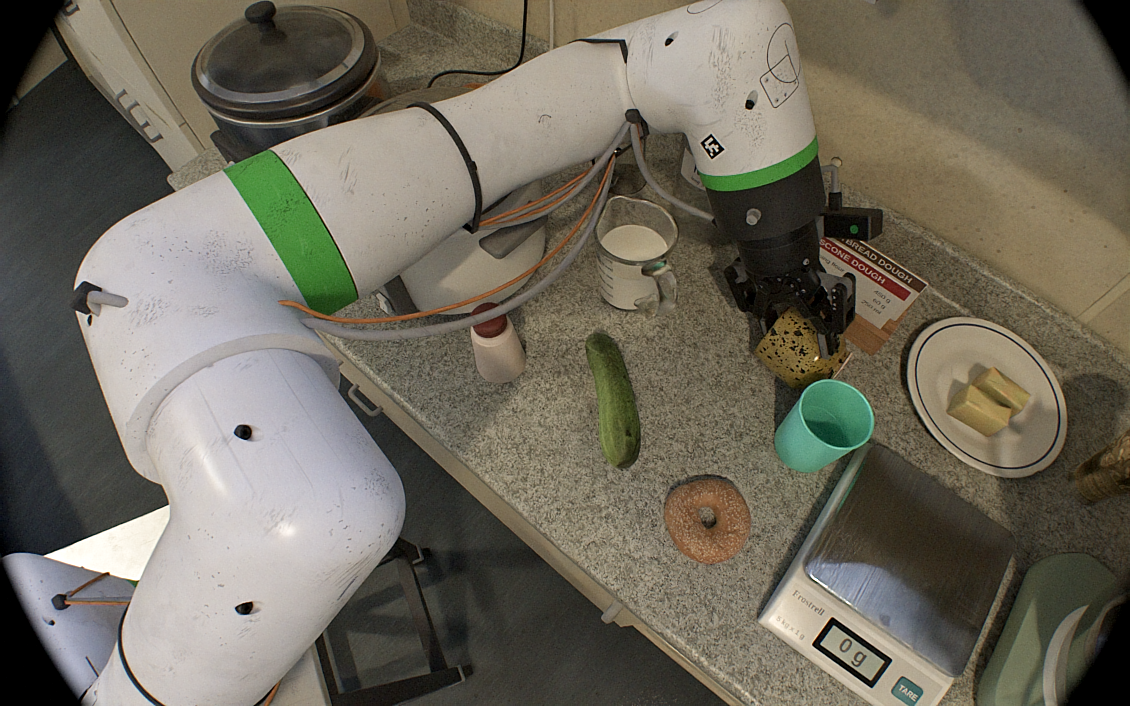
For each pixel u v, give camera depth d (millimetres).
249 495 220
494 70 959
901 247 685
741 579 525
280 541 217
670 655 1155
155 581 235
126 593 493
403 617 1307
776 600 491
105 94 2339
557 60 436
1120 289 524
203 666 233
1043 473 566
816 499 564
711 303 693
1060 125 471
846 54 582
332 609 254
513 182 434
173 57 822
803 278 498
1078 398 611
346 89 652
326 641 1275
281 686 554
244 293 284
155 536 637
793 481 574
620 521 557
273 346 278
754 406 620
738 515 531
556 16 833
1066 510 542
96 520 1419
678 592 521
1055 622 447
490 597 1330
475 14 928
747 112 389
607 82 443
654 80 420
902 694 440
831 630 471
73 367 1686
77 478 1484
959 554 481
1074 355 601
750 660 487
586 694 1215
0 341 1750
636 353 658
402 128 366
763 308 559
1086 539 523
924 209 650
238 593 221
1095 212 498
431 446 1064
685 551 524
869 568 479
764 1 357
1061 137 478
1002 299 629
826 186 702
